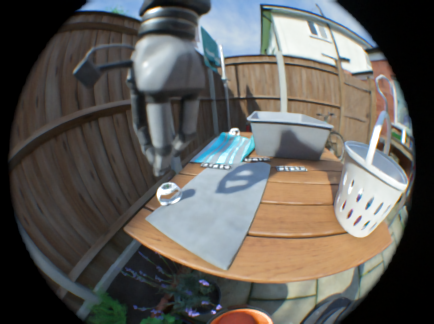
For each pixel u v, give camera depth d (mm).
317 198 197
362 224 73
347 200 113
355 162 96
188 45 73
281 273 99
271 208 207
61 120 243
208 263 132
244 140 585
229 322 273
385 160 68
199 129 1667
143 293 384
